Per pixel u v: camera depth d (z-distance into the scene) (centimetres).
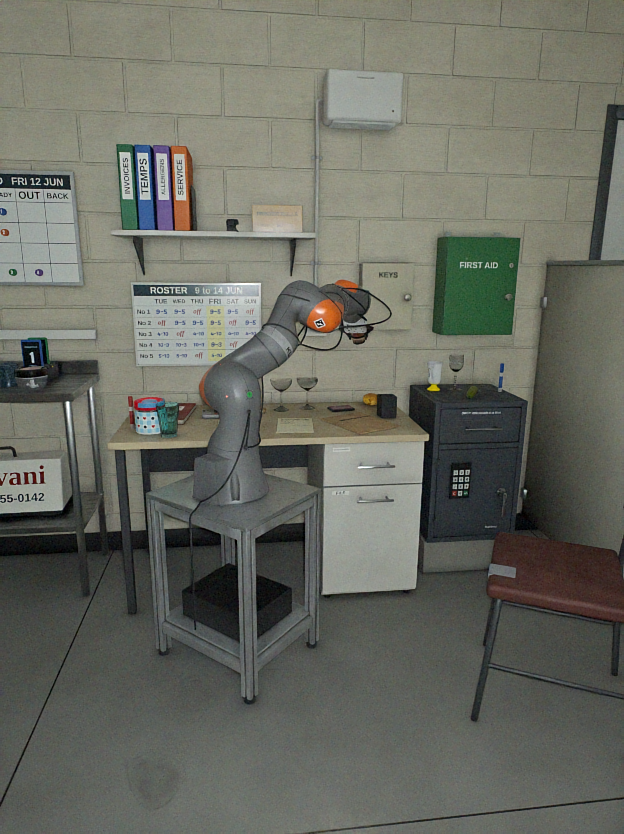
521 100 261.2
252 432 189.0
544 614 239.2
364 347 280.5
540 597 166.6
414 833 146.1
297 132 253.0
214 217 257.4
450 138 261.4
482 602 247.4
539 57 257.9
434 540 265.6
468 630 228.2
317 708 187.2
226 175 253.7
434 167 263.7
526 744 173.8
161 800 154.6
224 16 238.7
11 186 243.2
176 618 209.0
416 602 247.0
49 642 218.8
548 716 184.7
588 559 186.8
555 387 275.7
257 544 297.2
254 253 263.3
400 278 266.1
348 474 232.4
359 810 152.2
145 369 270.1
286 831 146.4
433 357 285.9
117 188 249.7
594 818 150.5
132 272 258.8
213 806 153.0
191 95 244.4
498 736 176.6
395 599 249.0
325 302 198.9
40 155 242.9
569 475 265.5
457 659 211.2
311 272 268.5
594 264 242.4
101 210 251.1
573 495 262.7
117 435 225.8
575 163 271.1
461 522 265.3
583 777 162.6
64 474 254.3
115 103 241.6
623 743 174.4
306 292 199.2
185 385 274.3
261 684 197.7
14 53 233.1
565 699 192.1
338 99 239.5
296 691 194.6
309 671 204.3
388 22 247.0
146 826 147.4
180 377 273.1
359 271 270.4
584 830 147.3
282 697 191.9
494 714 185.3
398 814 151.2
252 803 153.9
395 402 253.8
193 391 275.8
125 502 224.7
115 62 237.9
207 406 273.5
